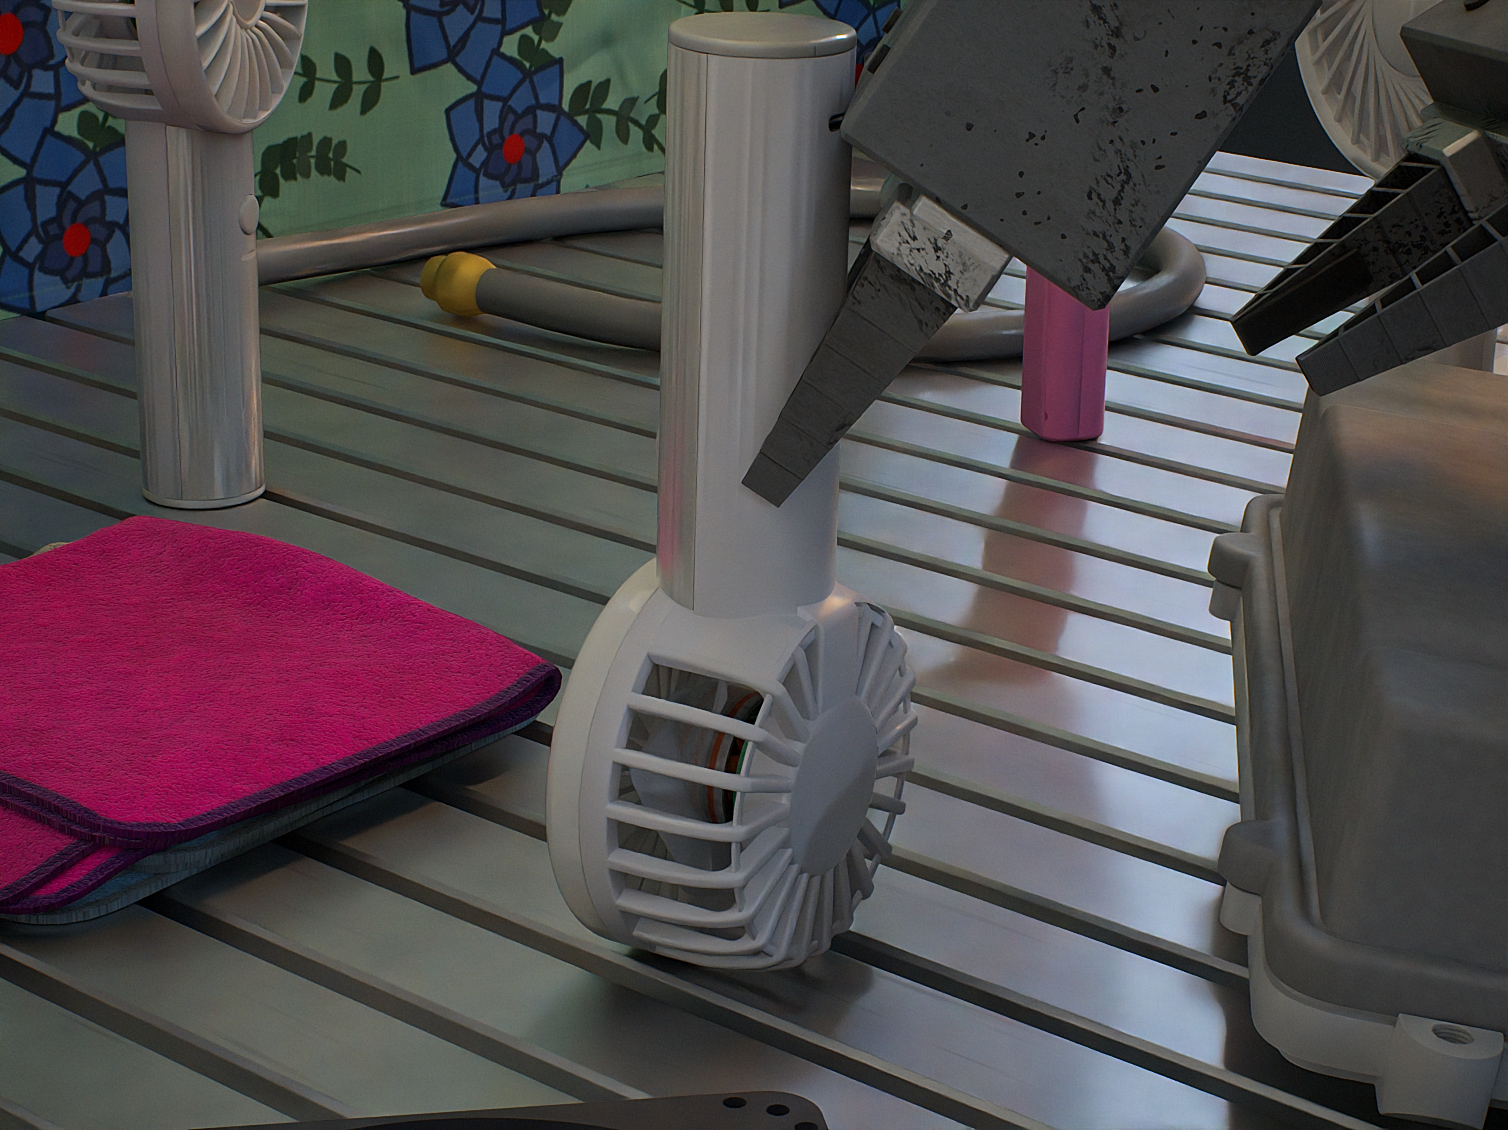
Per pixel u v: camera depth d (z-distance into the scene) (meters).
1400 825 0.609
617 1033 0.698
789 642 0.689
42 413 1.126
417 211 1.393
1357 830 0.612
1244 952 0.740
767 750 0.685
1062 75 0.612
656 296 1.289
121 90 1.002
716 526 0.688
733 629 0.691
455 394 1.155
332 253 1.296
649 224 1.389
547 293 1.219
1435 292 0.690
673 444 0.689
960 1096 0.676
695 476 0.687
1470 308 0.691
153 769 0.770
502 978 0.722
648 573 0.709
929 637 0.930
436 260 1.252
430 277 1.249
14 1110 0.665
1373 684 0.617
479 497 1.054
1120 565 0.991
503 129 1.421
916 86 0.615
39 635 0.853
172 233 1.000
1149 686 0.898
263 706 0.808
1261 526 0.840
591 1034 0.698
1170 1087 0.679
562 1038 0.696
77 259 1.262
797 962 0.716
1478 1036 0.604
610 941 0.741
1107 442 1.111
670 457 0.691
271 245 1.277
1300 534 0.795
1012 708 0.879
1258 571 0.807
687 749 0.712
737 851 0.683
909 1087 0.684
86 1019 0.701
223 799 0.764
